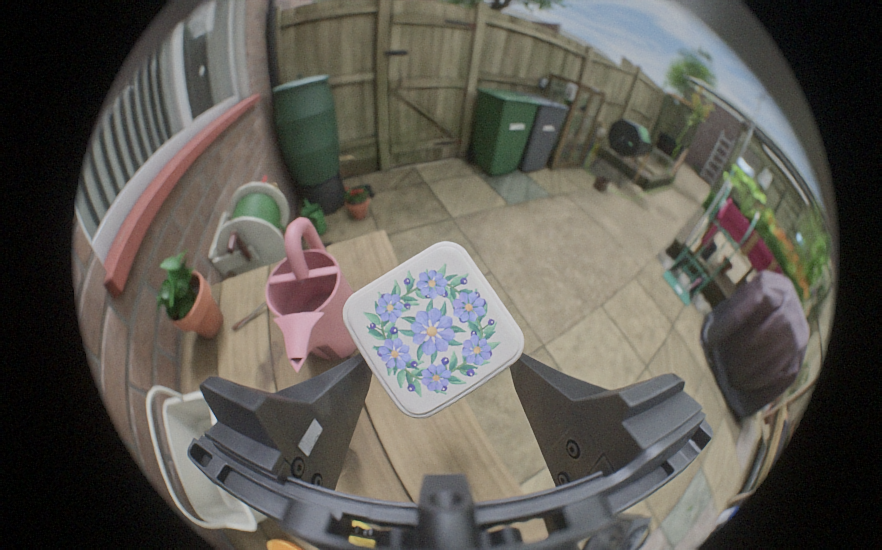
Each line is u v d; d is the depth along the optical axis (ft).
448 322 0.316
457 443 0.842
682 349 4.065
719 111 9.585
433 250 0.348
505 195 7.522
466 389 0.293
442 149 8.309
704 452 1.832
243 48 1.865
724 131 10.065
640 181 10.256
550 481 2.404
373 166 7.712
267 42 2.891
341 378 0.249
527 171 8.934
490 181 8.027
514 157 7.875
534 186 8.203
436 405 0.280
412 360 0.297
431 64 5.699
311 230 0.969
